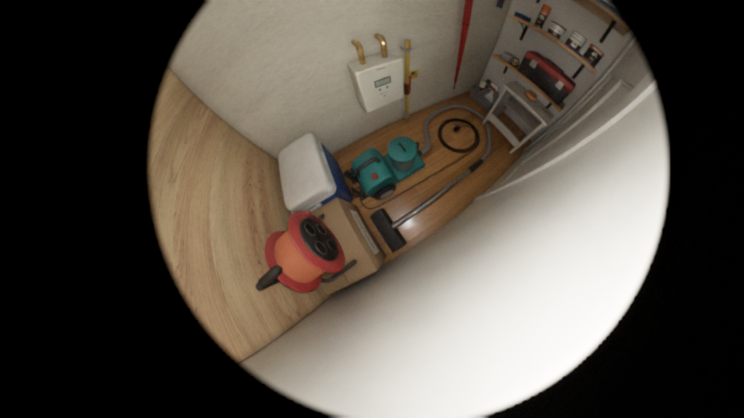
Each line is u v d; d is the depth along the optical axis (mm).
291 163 550
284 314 192
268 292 203
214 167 208
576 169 162
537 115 631
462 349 56
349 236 500
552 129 661
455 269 224
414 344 84
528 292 75
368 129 983
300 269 256
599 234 51
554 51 478
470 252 253
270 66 307
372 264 458
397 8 388
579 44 269
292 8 199
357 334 130
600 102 199
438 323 107
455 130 1025
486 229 307
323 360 66
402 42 557
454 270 223
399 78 605
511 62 731
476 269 180
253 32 172
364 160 696
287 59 335
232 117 307
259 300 157
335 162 847
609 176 73
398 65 538
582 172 138
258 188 410
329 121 720
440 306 139
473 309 102
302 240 281
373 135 1025
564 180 179
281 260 244
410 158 696
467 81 1136
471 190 862
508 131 905
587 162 138
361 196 730
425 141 984
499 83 1056
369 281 460
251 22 141
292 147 587
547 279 70
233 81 229
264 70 300
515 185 440
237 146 346
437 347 70
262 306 151
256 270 216
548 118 625
